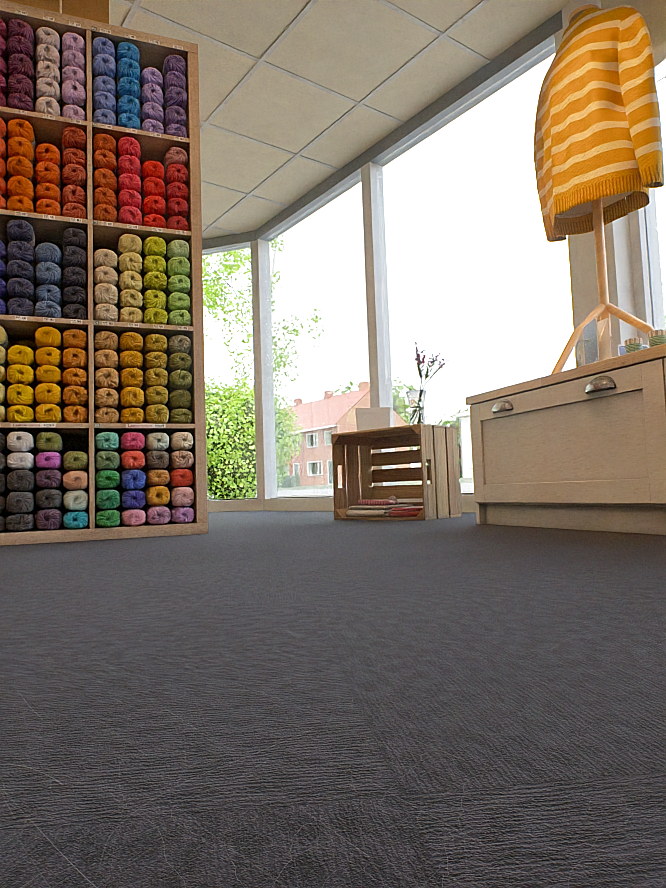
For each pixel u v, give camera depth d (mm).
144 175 2265
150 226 2231
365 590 839
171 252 2256
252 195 4452
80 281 2124
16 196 2065
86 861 234
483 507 2188
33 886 220
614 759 304
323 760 314
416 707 386
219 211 4696
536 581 865
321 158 3998
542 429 1858
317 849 236
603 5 2567
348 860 229
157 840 247
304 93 3340
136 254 2195
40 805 278
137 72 2232
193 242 2266
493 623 612
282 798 277
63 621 698
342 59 3087
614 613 638
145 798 281
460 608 693
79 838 250
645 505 1532
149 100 2268
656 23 2326
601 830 243
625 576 882
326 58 3076
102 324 2129
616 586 801
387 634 581
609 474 1621
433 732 345
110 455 2097
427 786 283
